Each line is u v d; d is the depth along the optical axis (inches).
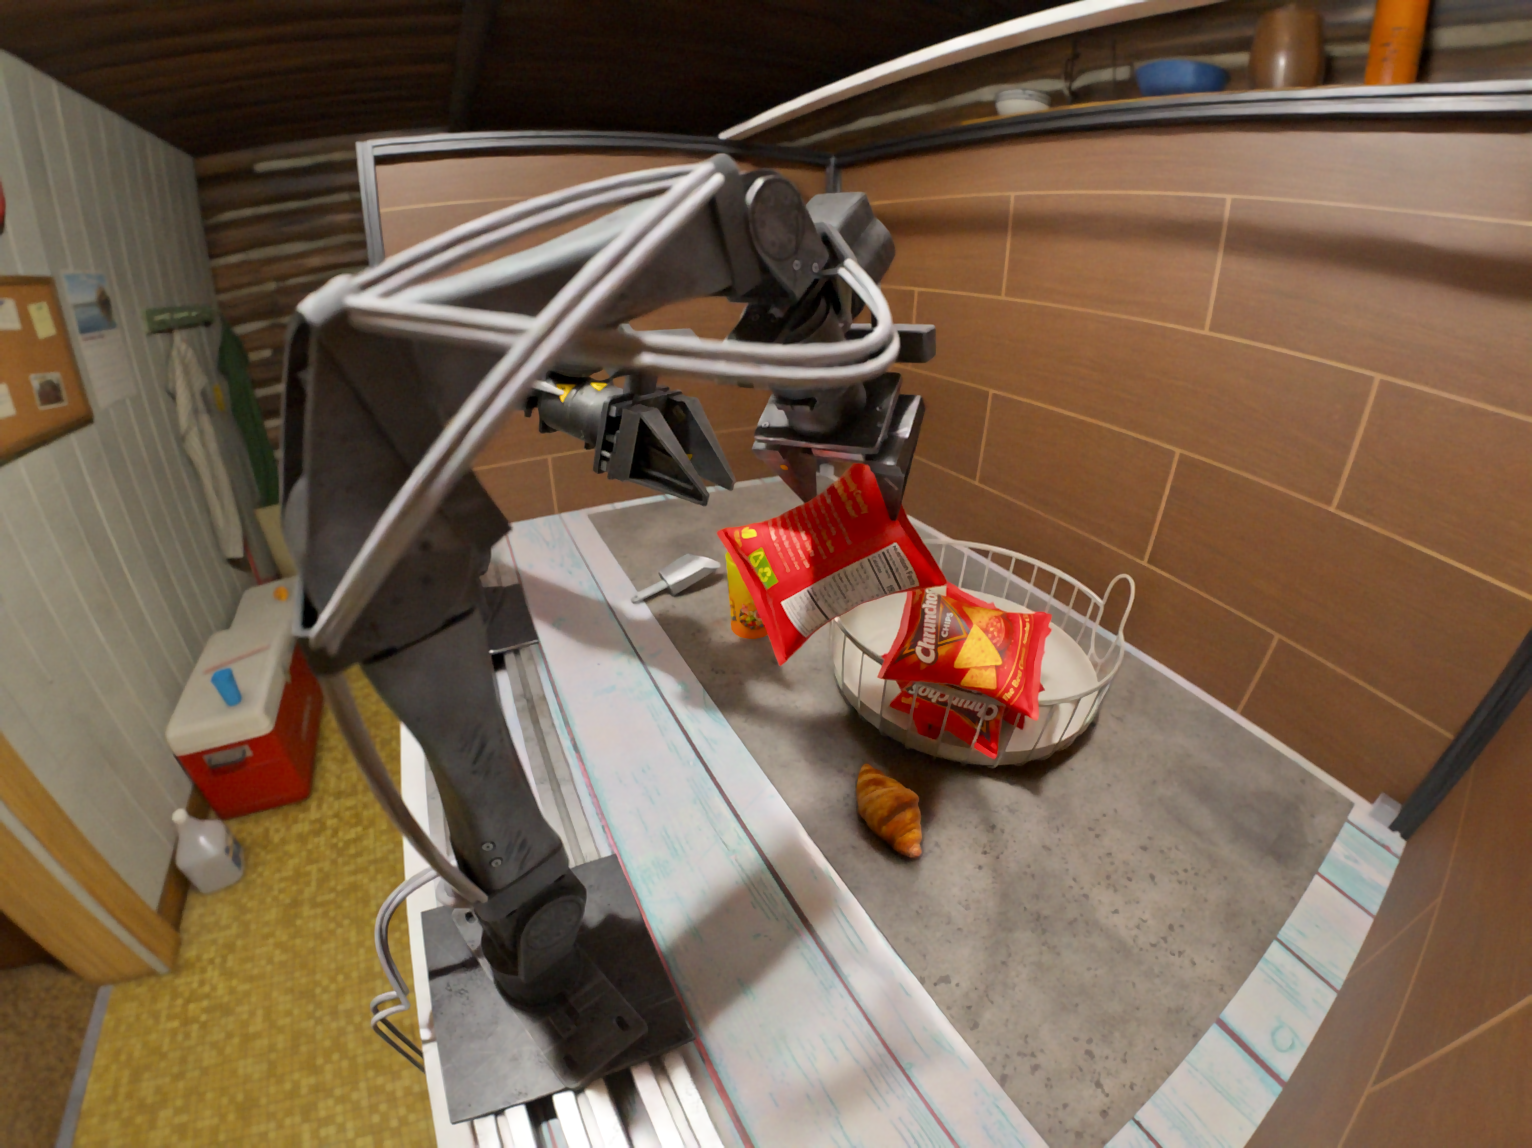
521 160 37.85
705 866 21.77
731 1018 16.42
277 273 89.71
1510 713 14.16
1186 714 28.10
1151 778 24.34
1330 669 22.50
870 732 28.30
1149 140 24.05
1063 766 25.58
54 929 31.45
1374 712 20.46
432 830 20.80
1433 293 14.83
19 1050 28.24
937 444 47.28
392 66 59.28
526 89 78.14
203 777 52.78
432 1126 33.10
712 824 23.61
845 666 32.57
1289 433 22.56
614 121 102.86
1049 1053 14.42
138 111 48.32
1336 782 22.36
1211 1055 13.21
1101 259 29.53
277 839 55.40
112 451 50.37
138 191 54.65
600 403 20.66
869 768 24.96
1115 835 21.74
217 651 62.73
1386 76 22.25
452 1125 12.79
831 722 29.00
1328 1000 13.58
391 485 7.30
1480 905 8.69
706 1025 16.20
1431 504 16.95
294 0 37.41
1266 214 20.21
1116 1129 11.95
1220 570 27.74
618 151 40.54
